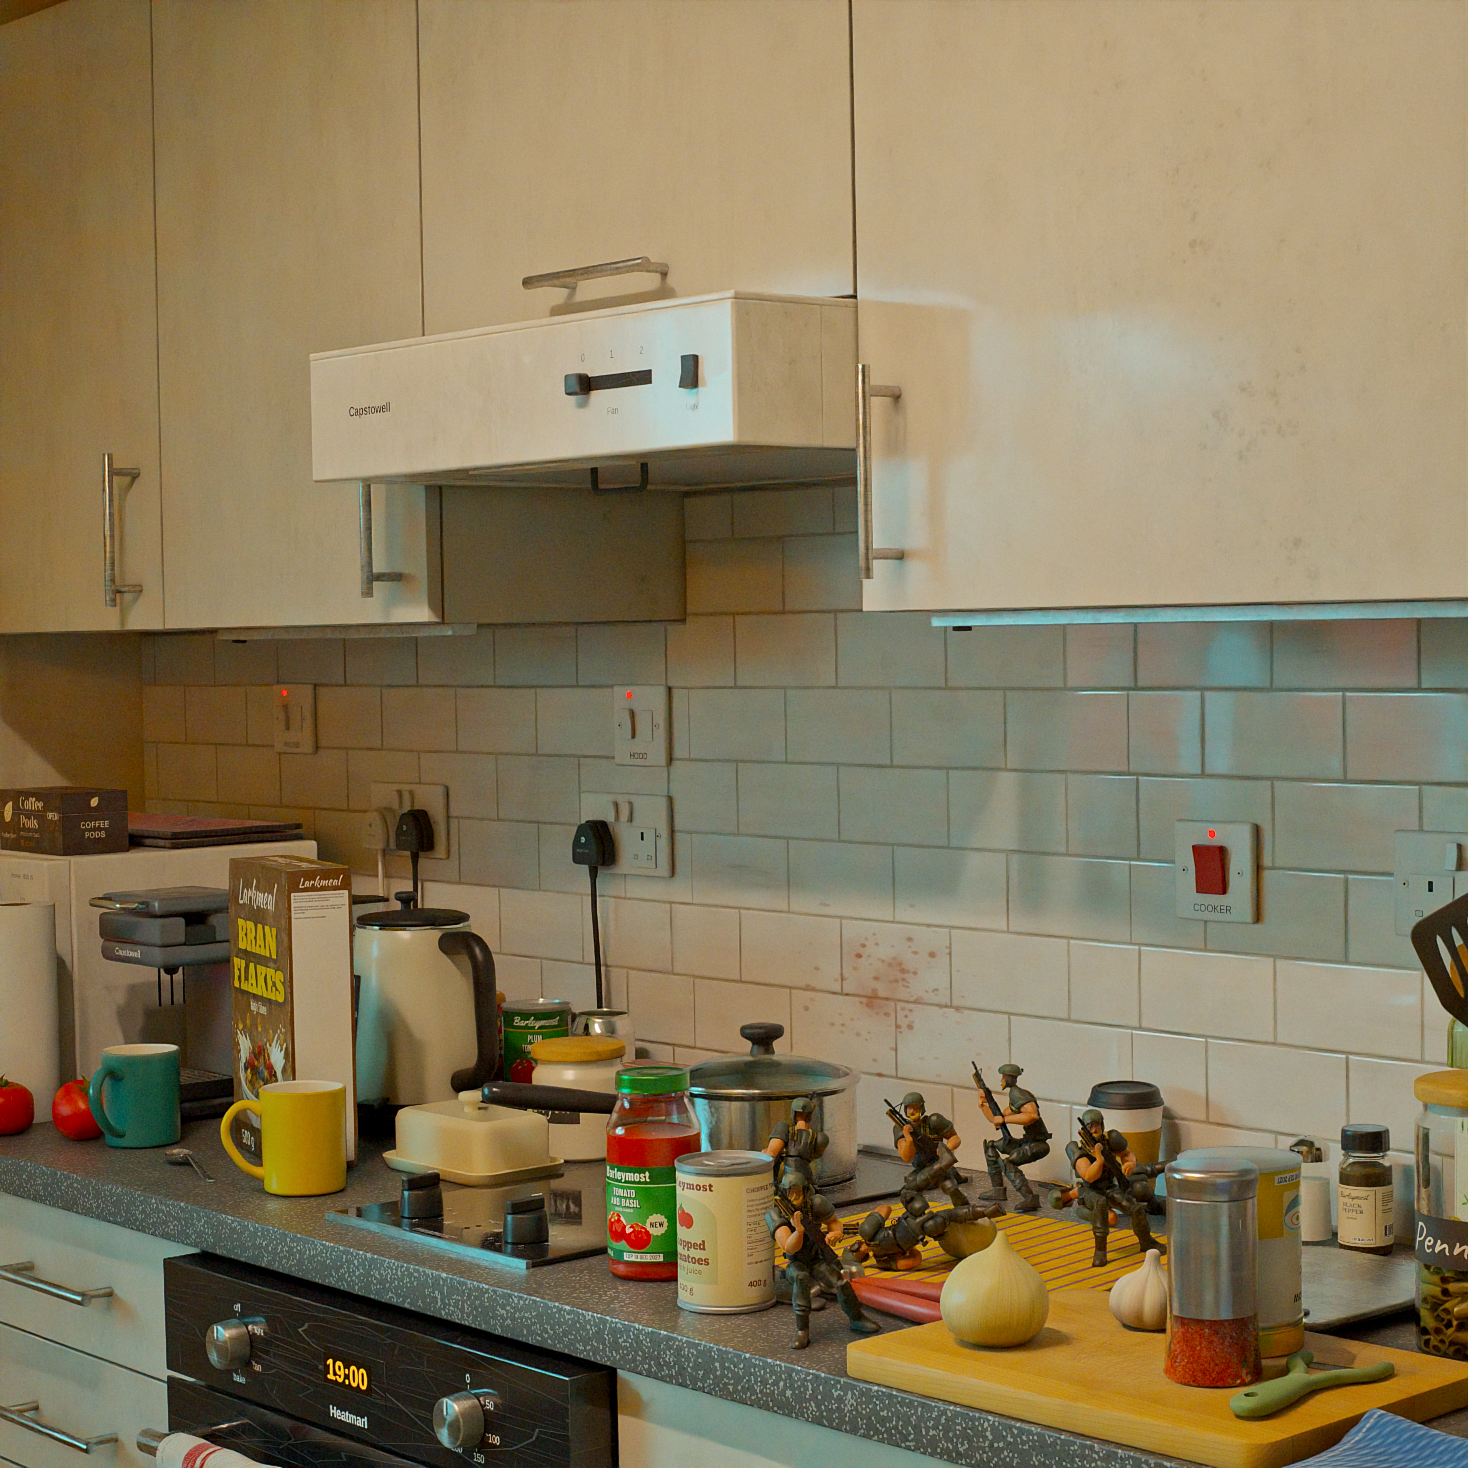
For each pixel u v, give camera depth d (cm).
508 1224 241.4
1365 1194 231.3
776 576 291.5
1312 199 200.3
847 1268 219.6
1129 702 257.3
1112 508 215.1
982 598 225.4
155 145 316.2
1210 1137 252.1
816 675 287.7
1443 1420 184.2
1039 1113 257.7
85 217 328.4
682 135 250.1
